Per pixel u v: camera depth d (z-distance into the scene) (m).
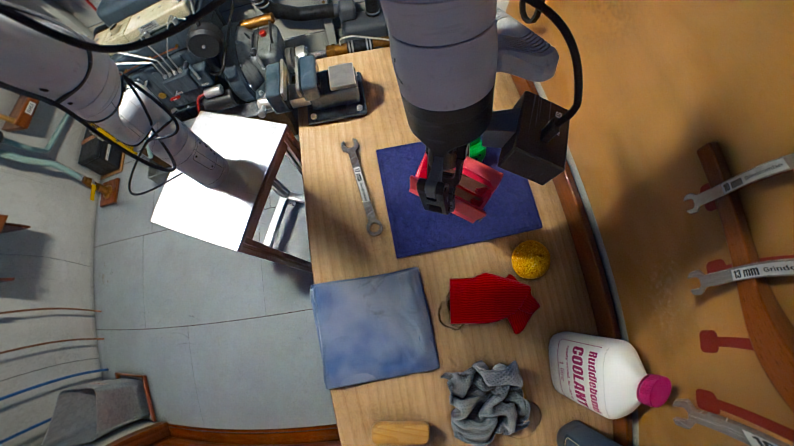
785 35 0.146
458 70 0.163
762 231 0.176
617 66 0.338
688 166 0.264
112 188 1.515
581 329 0.488
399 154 0.581
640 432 0.349
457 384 0.435
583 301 0.502
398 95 0.627
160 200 0.673
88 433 0.863
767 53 0.153
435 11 0.131
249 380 1.257
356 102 0.600
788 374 0.158
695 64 0.216
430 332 0.483
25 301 0.922
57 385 0.960
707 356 0.239
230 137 0.722
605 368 0.318
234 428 1.182
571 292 0.507
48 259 1.044
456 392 0.434
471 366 0.474
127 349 1.263
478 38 0.150
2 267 0.883
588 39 0.376
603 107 0.388
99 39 0.818
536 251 0.494
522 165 0.223
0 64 0.145
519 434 0.437
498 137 0.232
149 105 0.408
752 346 0.175
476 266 0.523
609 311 0.448
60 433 0.835
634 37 0.291
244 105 1.355
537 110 0.223
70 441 0.824
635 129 0.337
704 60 0.202
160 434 1.055
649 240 0.346
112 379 1.106
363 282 0.508
